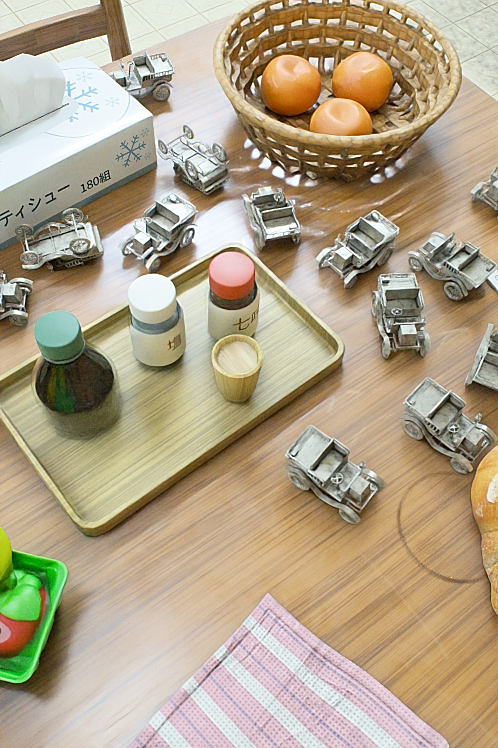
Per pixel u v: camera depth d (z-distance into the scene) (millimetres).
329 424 586
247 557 527
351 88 746
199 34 851
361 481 529
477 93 810
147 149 706
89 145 654
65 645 491
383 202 718
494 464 532
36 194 651
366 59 757
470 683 486
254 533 536
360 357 621
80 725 466
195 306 637
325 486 534
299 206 711
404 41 856
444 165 748
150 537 532
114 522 527
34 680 479
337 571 523
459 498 556
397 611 510
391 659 493
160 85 771
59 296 645
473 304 654
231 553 528
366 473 544
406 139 680
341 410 593
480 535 541
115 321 623
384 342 613
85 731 464
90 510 536
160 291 542
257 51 777
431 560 530
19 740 460
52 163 640
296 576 520
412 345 629
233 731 464
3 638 448
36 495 547
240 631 495
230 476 559
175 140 716
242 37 752
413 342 606
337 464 539
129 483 548
